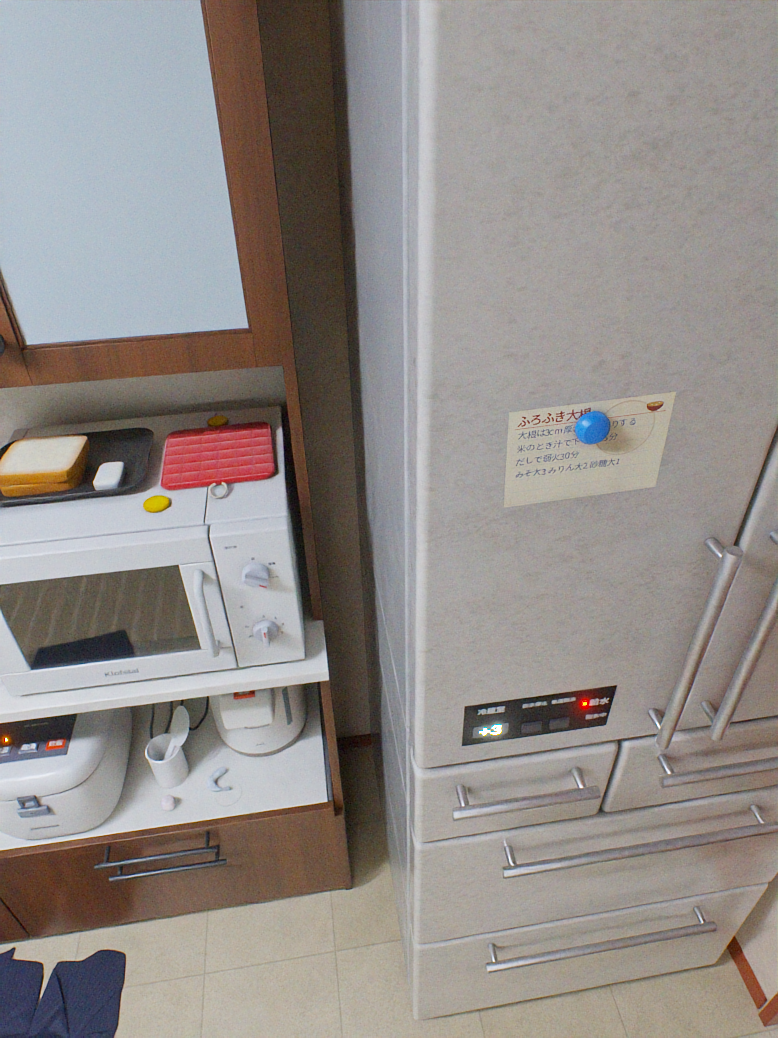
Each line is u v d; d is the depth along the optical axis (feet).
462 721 2.690
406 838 3.668
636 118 1.478
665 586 2.397
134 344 2.926
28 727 4.399
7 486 3.395
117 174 2.559
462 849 3.313
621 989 4.998
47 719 4.446
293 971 5.135
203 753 5.049
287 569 3.370
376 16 1.835
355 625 5.700
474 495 2.028
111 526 3.239
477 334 1.723
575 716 2.780
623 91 1.443
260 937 5.328
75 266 2.729
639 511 2.167
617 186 1.558
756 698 2.913
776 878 4.548
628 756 3.036
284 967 5.158
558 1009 4.907
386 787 4.901
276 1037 4.805
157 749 4.848
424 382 1.789
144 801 4.751
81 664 3.552
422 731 2.695
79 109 2.421
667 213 1.613
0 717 3.598
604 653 2.570
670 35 1.394
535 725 2.753
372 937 5.313
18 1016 4.907
